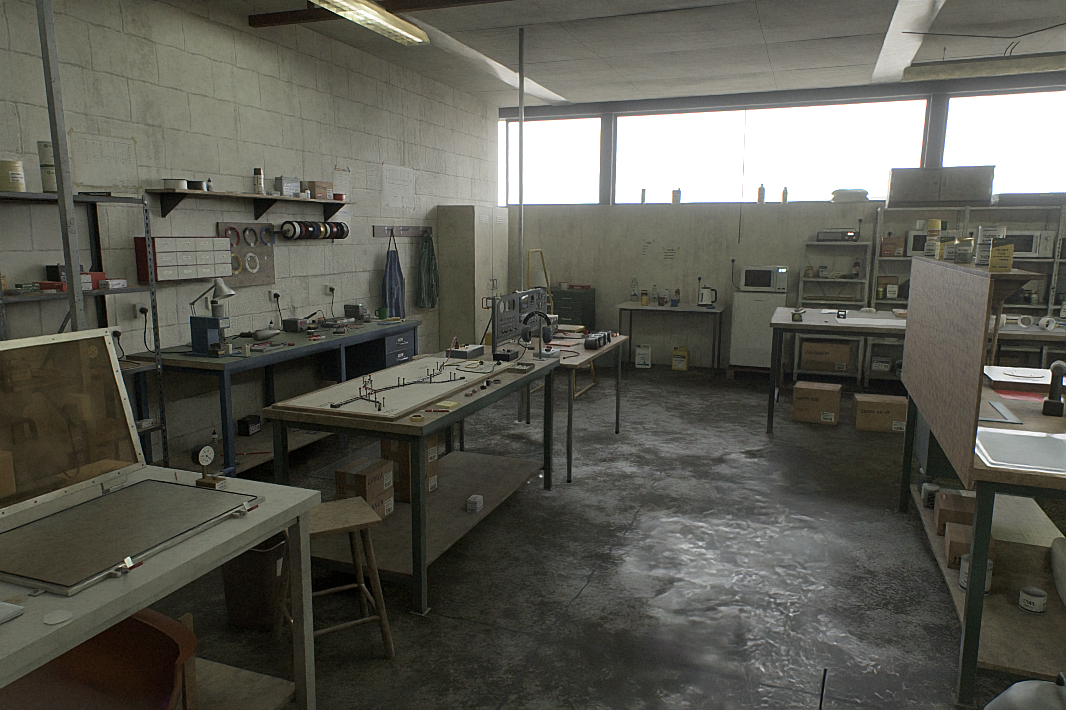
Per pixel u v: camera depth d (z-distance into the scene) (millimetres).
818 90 8174
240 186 5298
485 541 3887
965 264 3012
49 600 1619
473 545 3837
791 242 8414
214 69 5014
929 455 3823
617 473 4995
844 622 3120
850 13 5374
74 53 4094
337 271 6435
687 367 8705
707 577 3505
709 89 8133
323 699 2584
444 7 4788
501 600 3271
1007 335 5297
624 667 2779
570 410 4721
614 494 4596
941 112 7834
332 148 6263
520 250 6060
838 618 3151
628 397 7296
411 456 3044
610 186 9194
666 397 7309
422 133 7657
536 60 6862
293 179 5652
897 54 6584
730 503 4462
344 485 3617
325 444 5628
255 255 5350
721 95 8536
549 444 4621
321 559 3306
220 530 1988
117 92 4348
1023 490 2433
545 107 9296
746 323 8106
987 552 2492
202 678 2422
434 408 3274
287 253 5811
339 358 5338
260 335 5059
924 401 3422
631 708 2544
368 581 3441
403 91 7261
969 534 3301
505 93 8494
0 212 3780
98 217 4281
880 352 8261
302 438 5181
